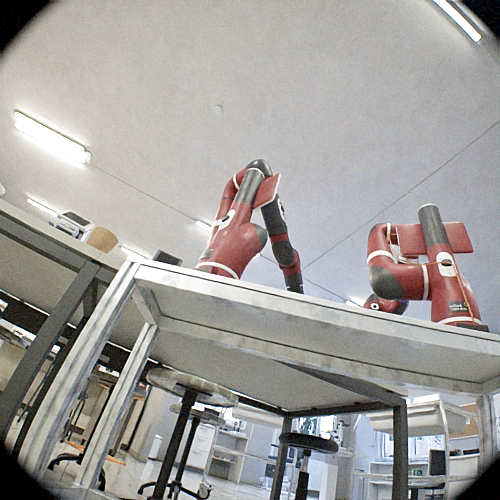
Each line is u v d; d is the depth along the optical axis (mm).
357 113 2600
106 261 915
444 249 891
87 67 2765
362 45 2157
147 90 2864
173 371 921
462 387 748
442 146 2620
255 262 4747
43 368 3013
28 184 4514
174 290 624
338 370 776
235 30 2279
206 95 2789
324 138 2870
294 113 2743
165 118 3082
